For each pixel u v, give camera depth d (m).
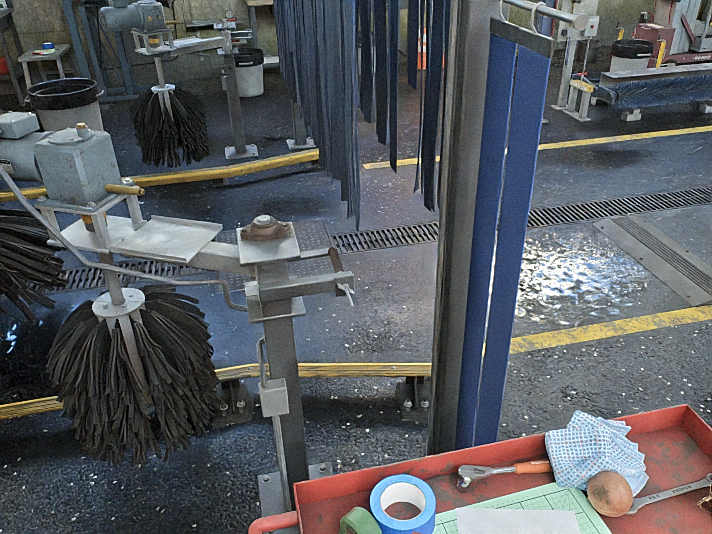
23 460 2.185
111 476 2.113
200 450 2.203
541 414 2.312
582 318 2.828
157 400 1.859
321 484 1.065
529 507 1.061
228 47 4.294
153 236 1.692
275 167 4.387
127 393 1.796
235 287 3.136
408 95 6.129
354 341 2.725
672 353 2.597
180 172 4.222
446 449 1.893
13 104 6.227
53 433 2.294
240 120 4.669
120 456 1.916
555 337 2.711
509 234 1.262
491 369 1.469
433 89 2.045
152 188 4.270
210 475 2.105
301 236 3.597
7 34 6.292
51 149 1.543
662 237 3.434
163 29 3.864
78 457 2.190
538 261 3.280
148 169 4.582
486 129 1.303
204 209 3.952
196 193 4.176
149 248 1.633
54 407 2.260
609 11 7.633
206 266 1.648
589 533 1.015
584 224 3.633
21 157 1.600
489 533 1.019
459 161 1.376
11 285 2.593
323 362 2.606
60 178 1.582
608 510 1.013
